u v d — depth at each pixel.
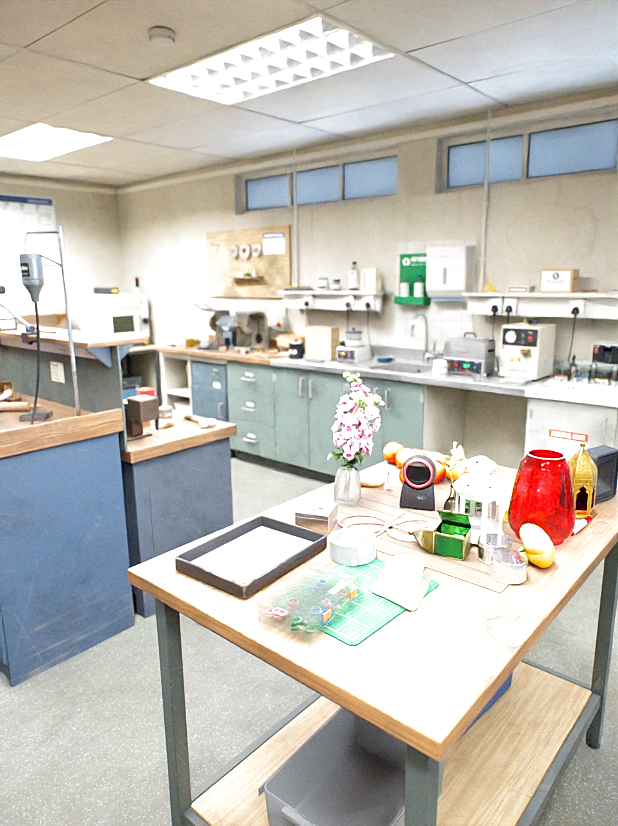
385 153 4.297
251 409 4.673
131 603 2.598
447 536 1.365
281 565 1.294
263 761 1.632
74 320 6.230
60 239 2.188
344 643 1.066
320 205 4.763
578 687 1.910
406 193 4.148
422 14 2.301
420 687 0.949
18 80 3.005
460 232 3.936
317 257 4.767
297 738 1.712
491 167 3.834
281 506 1.706
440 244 4.033
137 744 1.957
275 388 4.500
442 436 3.915
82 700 2.164
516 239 3.702
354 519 1.604
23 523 2.184
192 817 1.465
